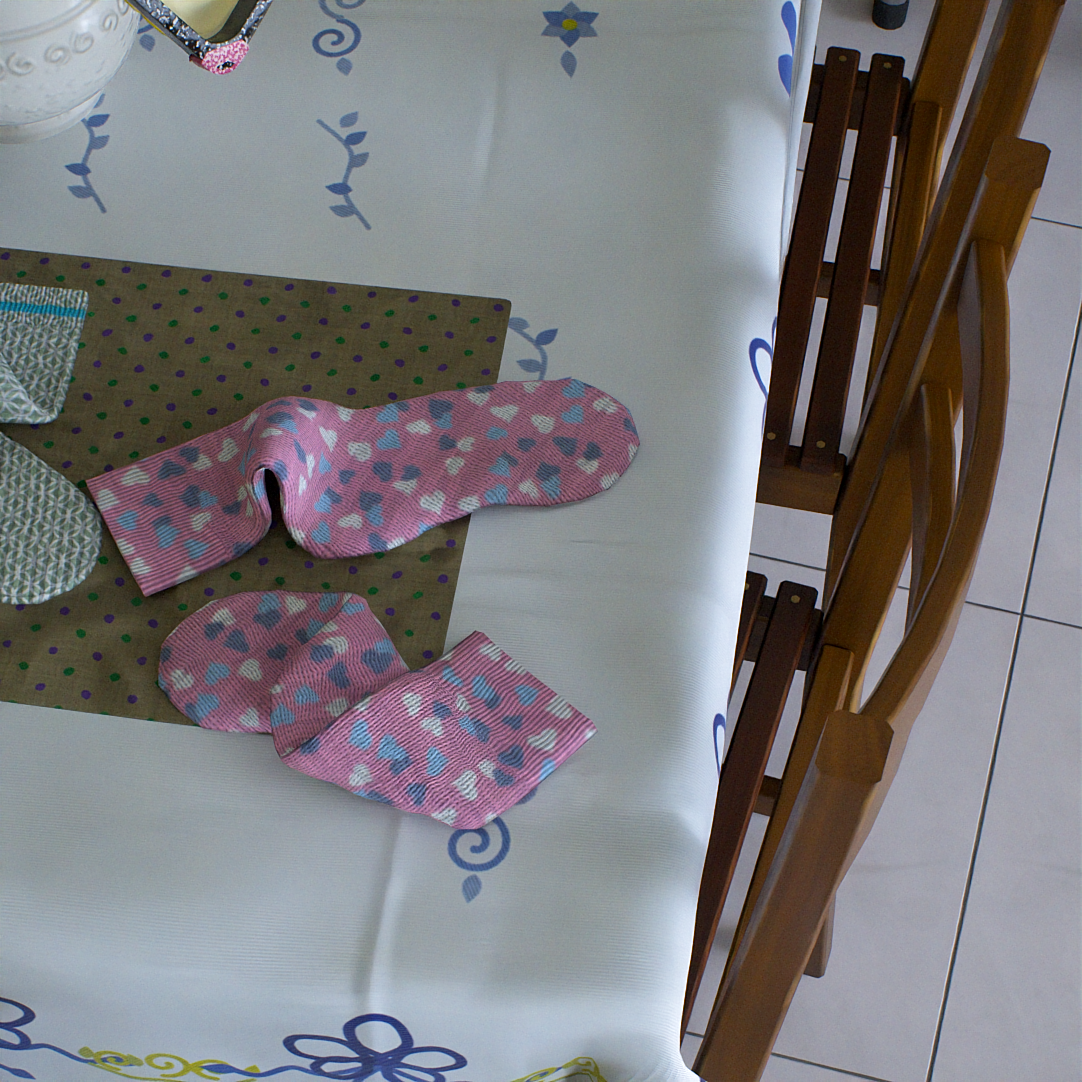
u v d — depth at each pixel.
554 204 1.490
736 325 1.437
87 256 1.471
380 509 1.360
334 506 1.362
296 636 1.319
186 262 1.468
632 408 1.408
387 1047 1.248
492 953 1.228
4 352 1.427
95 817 1.272
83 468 1.388
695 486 1.373
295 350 1.431
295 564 1.353
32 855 1.256
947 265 1.581
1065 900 2.093
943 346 1.443
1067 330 2.418
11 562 1.350
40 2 1.426
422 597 1.342
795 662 1.675
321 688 1.278
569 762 1.288
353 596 1.313
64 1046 1.296
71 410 1.409
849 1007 2.043
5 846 1.260
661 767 1.283
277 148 1.516
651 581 1.343
